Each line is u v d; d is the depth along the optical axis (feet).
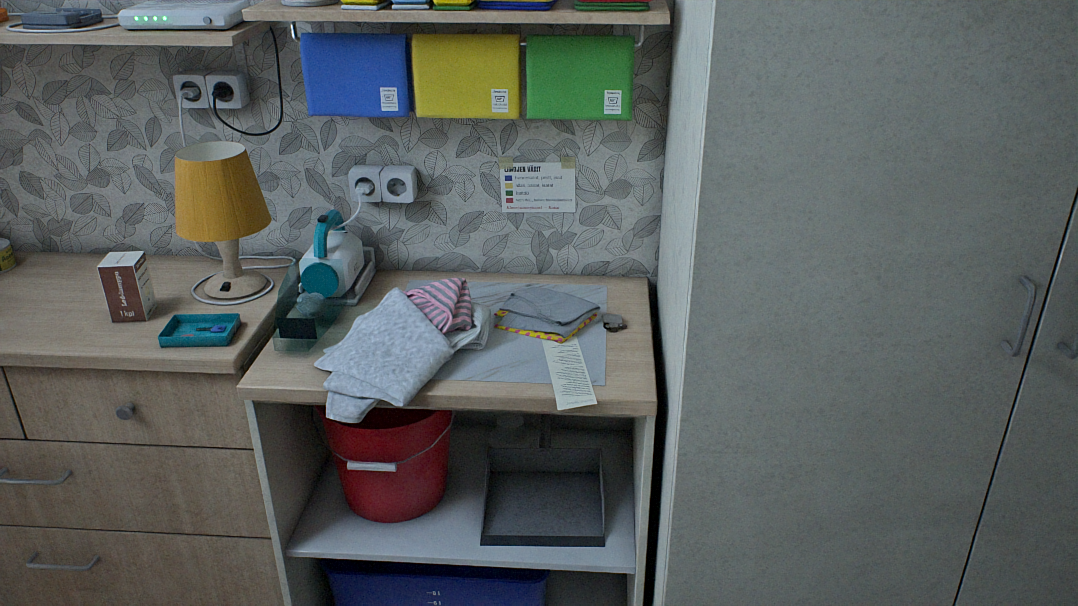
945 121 3.333
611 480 5.951
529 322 5.200
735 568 4.464
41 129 5.718
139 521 5.505
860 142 3.394
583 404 4.539
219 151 5.413
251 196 5.240
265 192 5.812
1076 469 4.031
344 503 5.746
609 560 5.273
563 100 5.047
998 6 3.129
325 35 5.017
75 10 5.059
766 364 3.889
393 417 6.035
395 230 5.873
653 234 5.751
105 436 5.202
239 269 5.537
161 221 5.969
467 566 6.559
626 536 5.459
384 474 5.320
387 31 5.261
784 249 3.626
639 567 5.163
